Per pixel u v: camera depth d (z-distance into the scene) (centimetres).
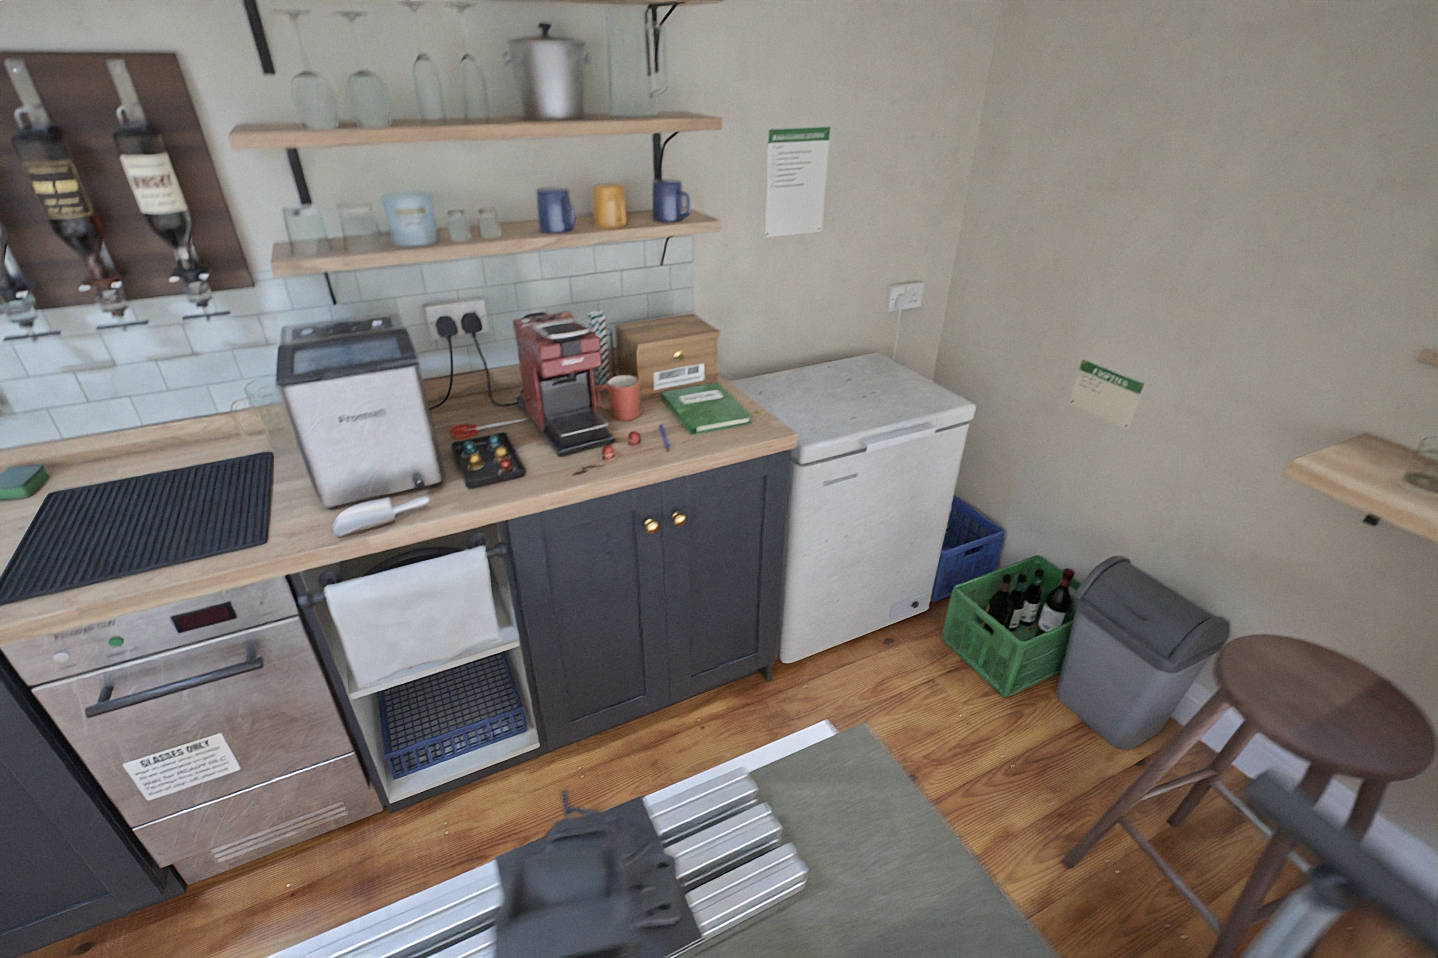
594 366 162.8
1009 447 251.6
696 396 189.6
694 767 199.7
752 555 193.8
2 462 154.6
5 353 147.0
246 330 164.6
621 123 161.3
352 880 172.0
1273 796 47.8
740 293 220.8
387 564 197.3
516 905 44.4
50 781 134.3
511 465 157.9
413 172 165.4
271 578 137.4
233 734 149.3
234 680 143.6
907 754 204.0
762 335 232.1
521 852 83.7
